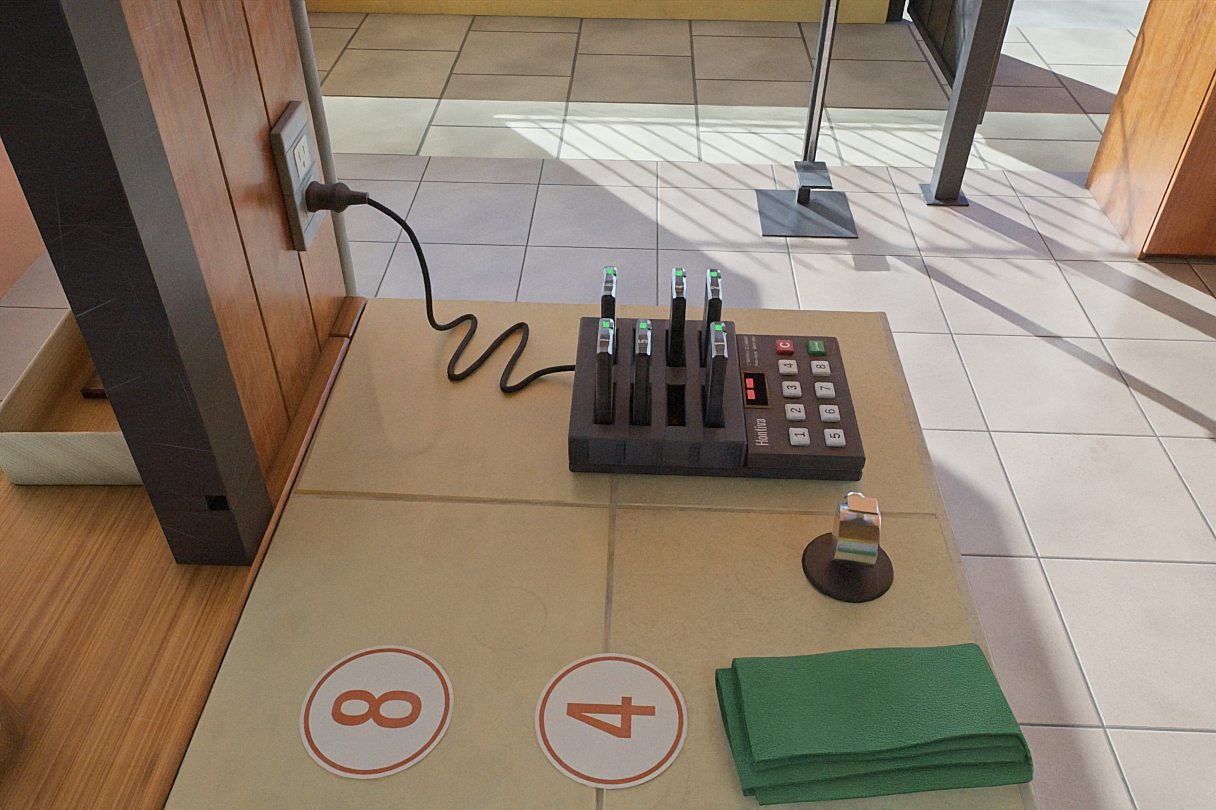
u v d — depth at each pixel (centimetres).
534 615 73.8
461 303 105.2
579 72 408.3
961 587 76.0
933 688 66.2
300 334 91.7
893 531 80.5
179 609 73.9
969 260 298.0
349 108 379.1
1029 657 188.4
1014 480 225.4
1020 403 246.5
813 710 65.1
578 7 455.6
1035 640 191.5
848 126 370.1
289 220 87.4
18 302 277.1
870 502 73.0
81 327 62.6
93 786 63.1
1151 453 232.7
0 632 72.2
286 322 88.0
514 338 100.5
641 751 65.2
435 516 81.4
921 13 435.3
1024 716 178.7
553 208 320.5
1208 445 235.0
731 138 361.4
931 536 80.1
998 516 216.7
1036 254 300.9
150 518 81.0
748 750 63.4
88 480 83.1
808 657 68.2
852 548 73.0
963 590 75.8
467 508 82.2
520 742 65.7
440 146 354.6
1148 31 296.3
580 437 82.2
